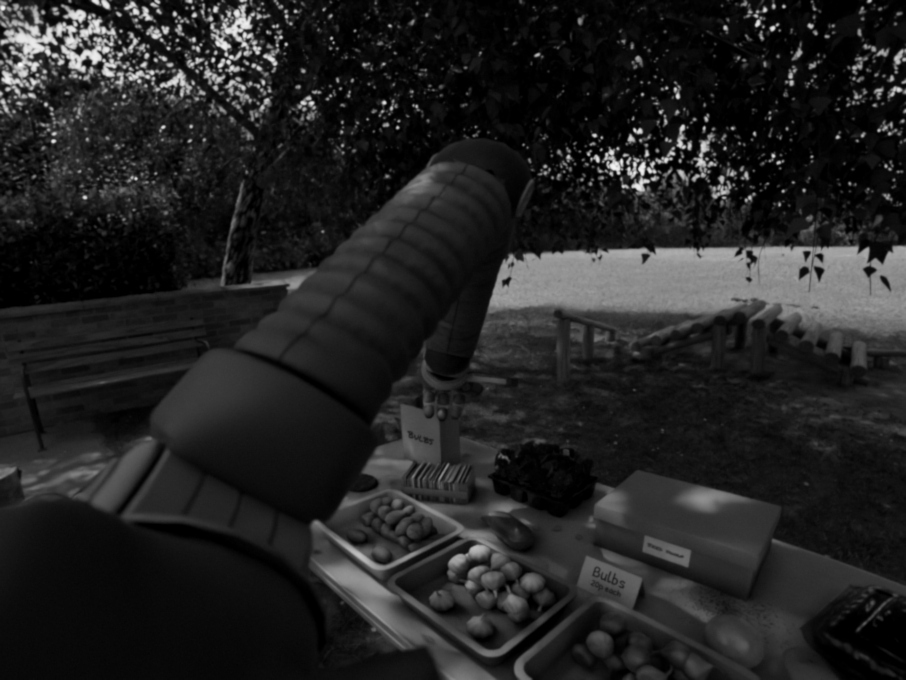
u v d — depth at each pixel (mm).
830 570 773
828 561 796
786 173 1713
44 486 2460
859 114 900
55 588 89
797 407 3210
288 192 2174
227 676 137
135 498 197
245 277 5386
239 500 238
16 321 3261
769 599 719
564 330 4093
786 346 3972
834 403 3221
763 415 3122
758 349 4041
